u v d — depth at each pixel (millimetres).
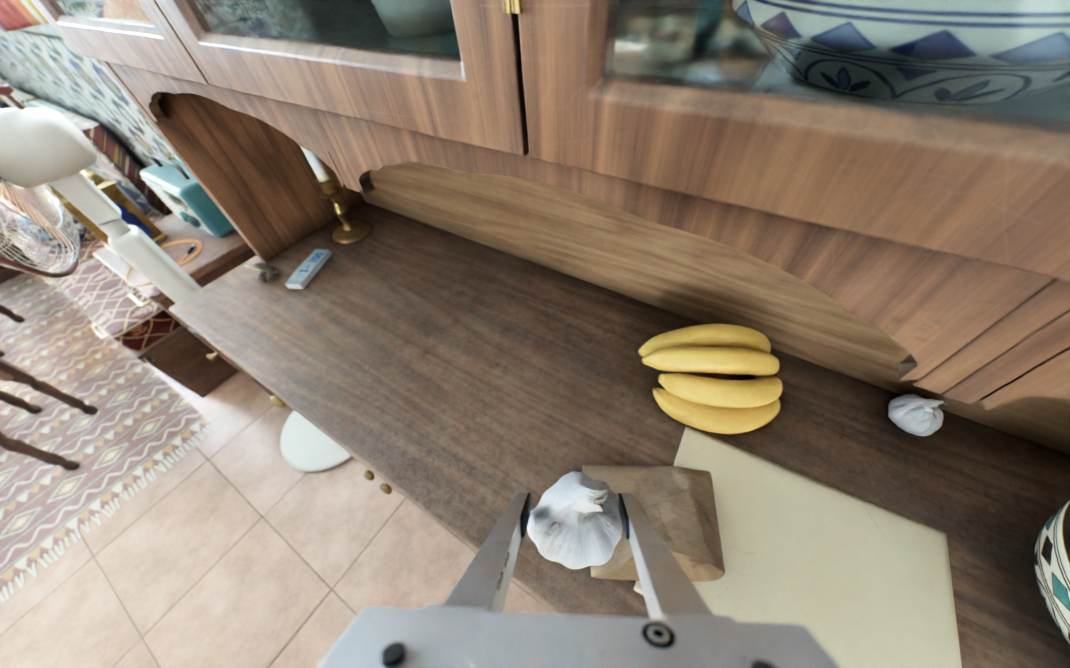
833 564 387
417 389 565
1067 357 158
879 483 435
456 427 519
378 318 669
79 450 1538
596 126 180
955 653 338
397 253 791
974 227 130
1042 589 334
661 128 164
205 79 361
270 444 1501
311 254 791
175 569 1230
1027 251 127
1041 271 128
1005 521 401
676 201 206
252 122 690
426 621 102
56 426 1623
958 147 120
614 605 378
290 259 805
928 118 123
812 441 472
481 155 261
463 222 777
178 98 598
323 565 1207
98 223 769
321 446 1435
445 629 99
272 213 777
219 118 649
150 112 567
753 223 191
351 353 620
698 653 88
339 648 94
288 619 1120
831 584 377
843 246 176
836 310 474
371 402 555
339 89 263
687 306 602
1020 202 120
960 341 176
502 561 153
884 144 128
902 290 175
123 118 1617
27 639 1135
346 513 1307
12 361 1899
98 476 1457
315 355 623
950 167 123
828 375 531
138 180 1974
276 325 676
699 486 420
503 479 468
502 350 602
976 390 187
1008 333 164
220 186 687
